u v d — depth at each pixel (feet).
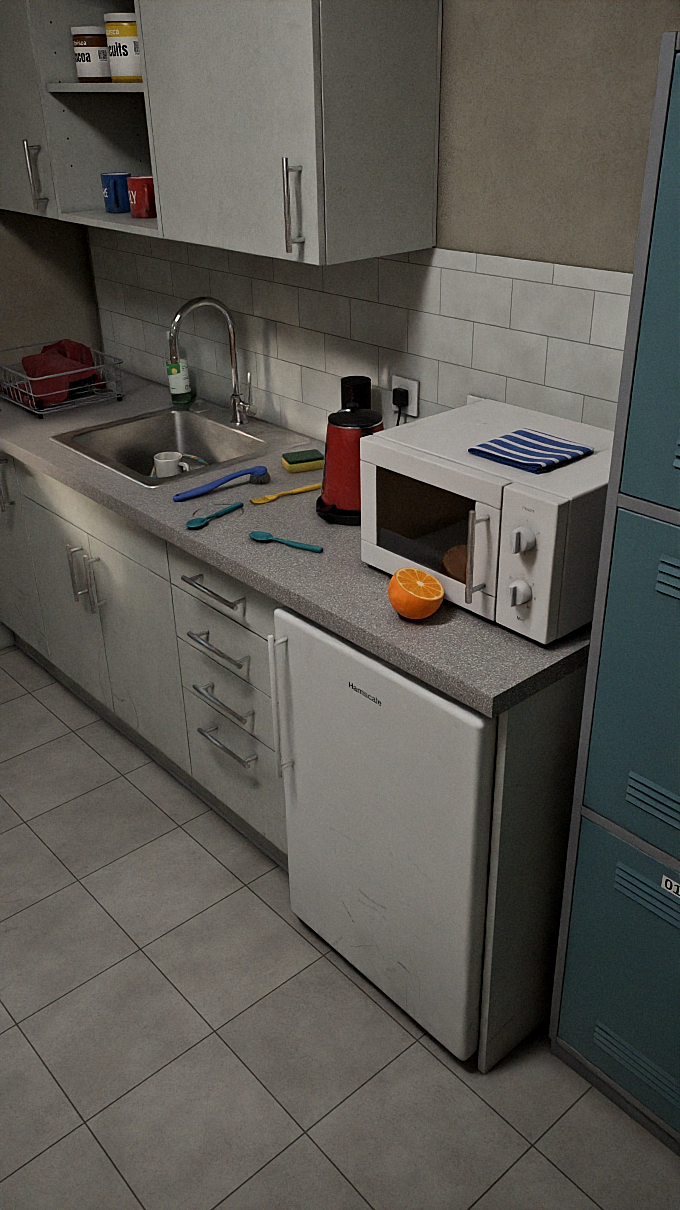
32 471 9.087
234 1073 6.609
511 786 5.526
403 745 5.827
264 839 8.398
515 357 6.843
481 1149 6.118
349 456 6.933
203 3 6.506
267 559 6.627
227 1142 6.192
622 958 5.818
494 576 5.576
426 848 5.991
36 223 10.394
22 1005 7.138
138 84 7.392
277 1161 6.078
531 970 6.501
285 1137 6.210
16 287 10.479
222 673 7.549
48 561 9.509
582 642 5.567
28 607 10.349
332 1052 6.730
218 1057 6.718
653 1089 5.988
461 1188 5.913
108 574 8.554
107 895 8.067
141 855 8.472
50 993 7.223
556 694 5.507
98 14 8.468
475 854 5.679
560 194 6.201
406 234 6.862
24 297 10.569
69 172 8.740
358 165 6.399
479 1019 6.422
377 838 6.376
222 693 7.656
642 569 4.813
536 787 5.718
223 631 7.323
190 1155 6.126
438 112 6.687
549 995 6.823
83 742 9.945
